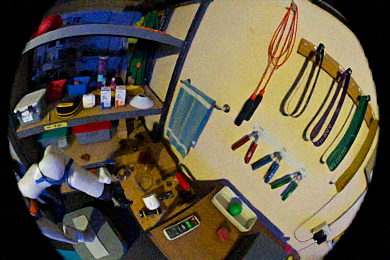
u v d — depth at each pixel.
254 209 0.444
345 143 0.115
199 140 0.672
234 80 0.464
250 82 0.414
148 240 0.647
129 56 1.136
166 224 0.298
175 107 0.667
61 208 0.351
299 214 0.257
